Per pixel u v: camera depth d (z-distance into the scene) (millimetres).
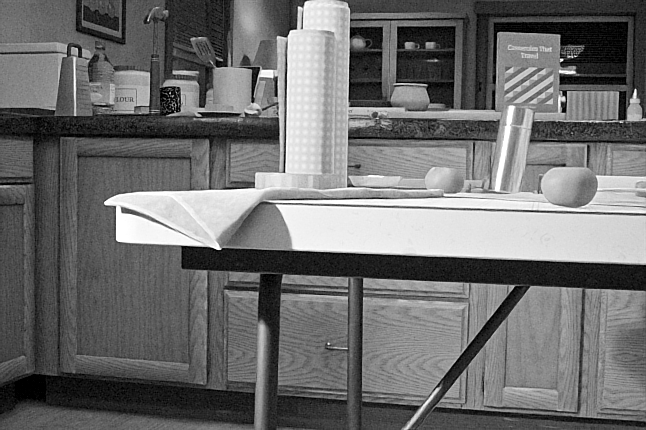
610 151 2408
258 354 984
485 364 2502
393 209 839
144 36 4956
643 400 2410
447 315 2518
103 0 4465
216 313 2691
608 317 2421
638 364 2409
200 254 944
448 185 1242
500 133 1274
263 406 979
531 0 7288
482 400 2528
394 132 2513
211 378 2704
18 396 2998
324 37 1376
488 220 820
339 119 1477
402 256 897
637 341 2407
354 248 848
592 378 2458
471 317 2524
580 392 2467
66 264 2770
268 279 982
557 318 2459
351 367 1455
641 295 2400
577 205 845
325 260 915
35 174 2803
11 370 2675
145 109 2878
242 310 2650
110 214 2738
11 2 3699
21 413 2796
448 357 2522
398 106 3054
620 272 852
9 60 3338
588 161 2435
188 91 3181
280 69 1405
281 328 2626
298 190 897
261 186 1289
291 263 923
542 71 2594
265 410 979
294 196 892
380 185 1310
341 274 912
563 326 2449
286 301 2619
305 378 2617
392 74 7248
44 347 2824
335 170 1478
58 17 4068
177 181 2685
